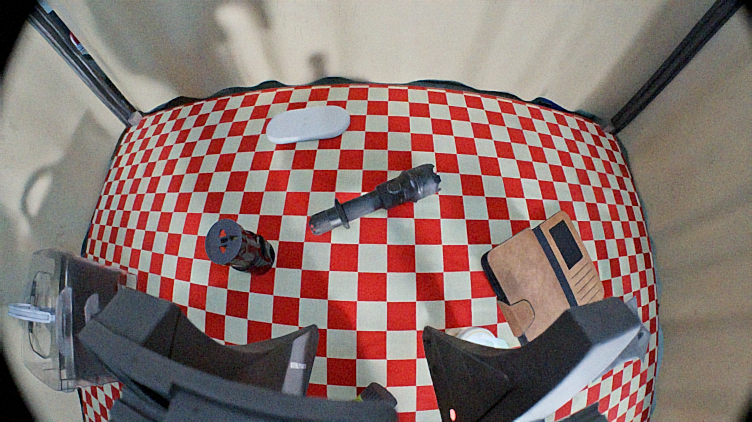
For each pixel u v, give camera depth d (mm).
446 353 94
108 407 140
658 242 323
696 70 152
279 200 321
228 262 203
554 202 347
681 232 256
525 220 332
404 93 408
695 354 153
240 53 326
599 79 336
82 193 242
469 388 68
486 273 298
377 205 297
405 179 295
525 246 291
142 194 309
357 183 337
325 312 273
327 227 288
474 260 307
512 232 324
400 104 396
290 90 401
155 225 291
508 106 418
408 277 295
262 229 305
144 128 366
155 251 276
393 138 368
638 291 294
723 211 147
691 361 155
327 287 284
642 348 243
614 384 231
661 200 316
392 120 382
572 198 353
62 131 164
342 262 297
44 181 131
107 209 289
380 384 245
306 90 401
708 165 178
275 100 391
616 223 342
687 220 236
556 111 432
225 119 373
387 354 259
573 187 361
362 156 353
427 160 357
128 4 138
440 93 414
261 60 364
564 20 246
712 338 127
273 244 299
